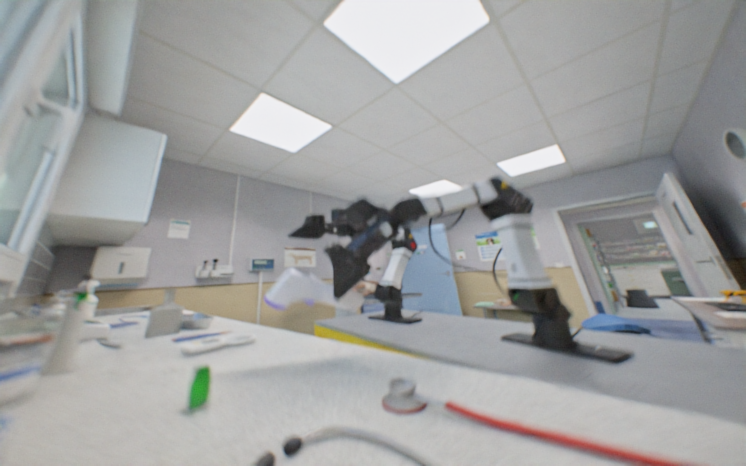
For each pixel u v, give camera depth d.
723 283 1.961
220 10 1.120
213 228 2.482
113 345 0.597
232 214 2.652
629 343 0.491
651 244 6.274
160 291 2.057
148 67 1.391
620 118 2.112
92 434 0.243
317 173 2.905
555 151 2.646
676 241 3.771
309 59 1.393
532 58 1.461
